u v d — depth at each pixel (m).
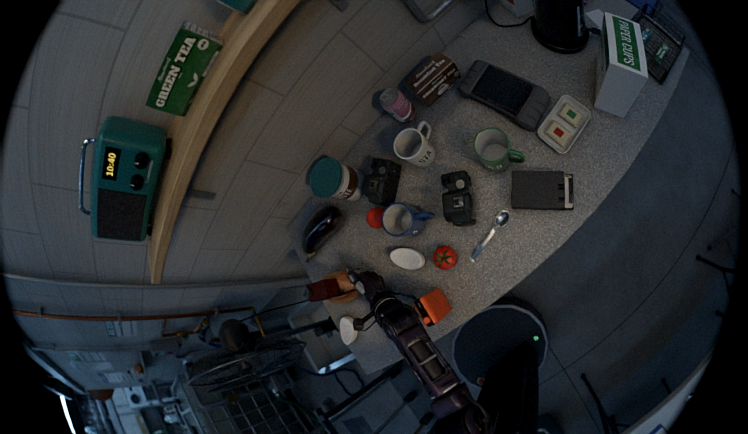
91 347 0.656
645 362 0.622
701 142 0.497
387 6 0.470
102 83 0.239
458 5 0.540
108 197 0.286
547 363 1.031
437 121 0.656
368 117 0.751
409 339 0.445
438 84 0.608
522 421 0.438
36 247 0.246
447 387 0.367
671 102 0.644
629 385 0.644
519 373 0.723
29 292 0.238
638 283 0.790
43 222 0.251
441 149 0.643
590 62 0.408
